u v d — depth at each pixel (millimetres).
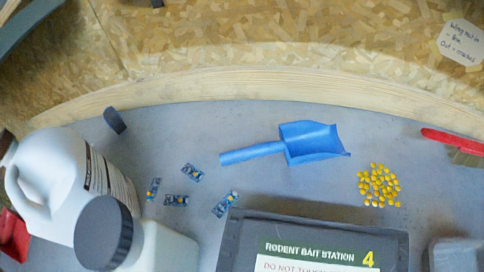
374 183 380
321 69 378
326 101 448
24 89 279
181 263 266
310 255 252
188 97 446
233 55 378
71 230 214
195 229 357
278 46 357
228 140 420
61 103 410
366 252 254
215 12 276
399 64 353
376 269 246
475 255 336
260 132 427
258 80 404
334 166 402
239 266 247
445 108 389
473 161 403
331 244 257
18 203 117
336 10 268
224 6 266
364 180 393
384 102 422
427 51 301
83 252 143
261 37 337
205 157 406
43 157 148
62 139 176
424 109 412
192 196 378
